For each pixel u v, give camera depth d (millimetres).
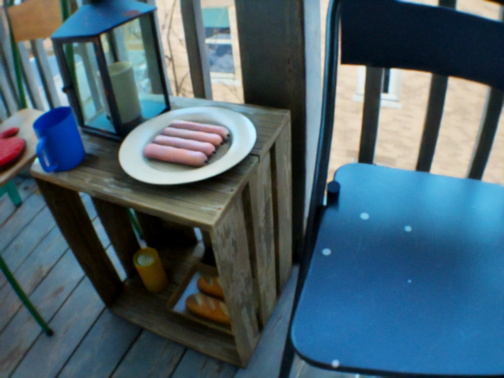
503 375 305
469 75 514
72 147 600
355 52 553
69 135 586
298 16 622
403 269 455
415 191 569
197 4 732
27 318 923
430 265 453
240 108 728
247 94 775
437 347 358
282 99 749
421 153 721
